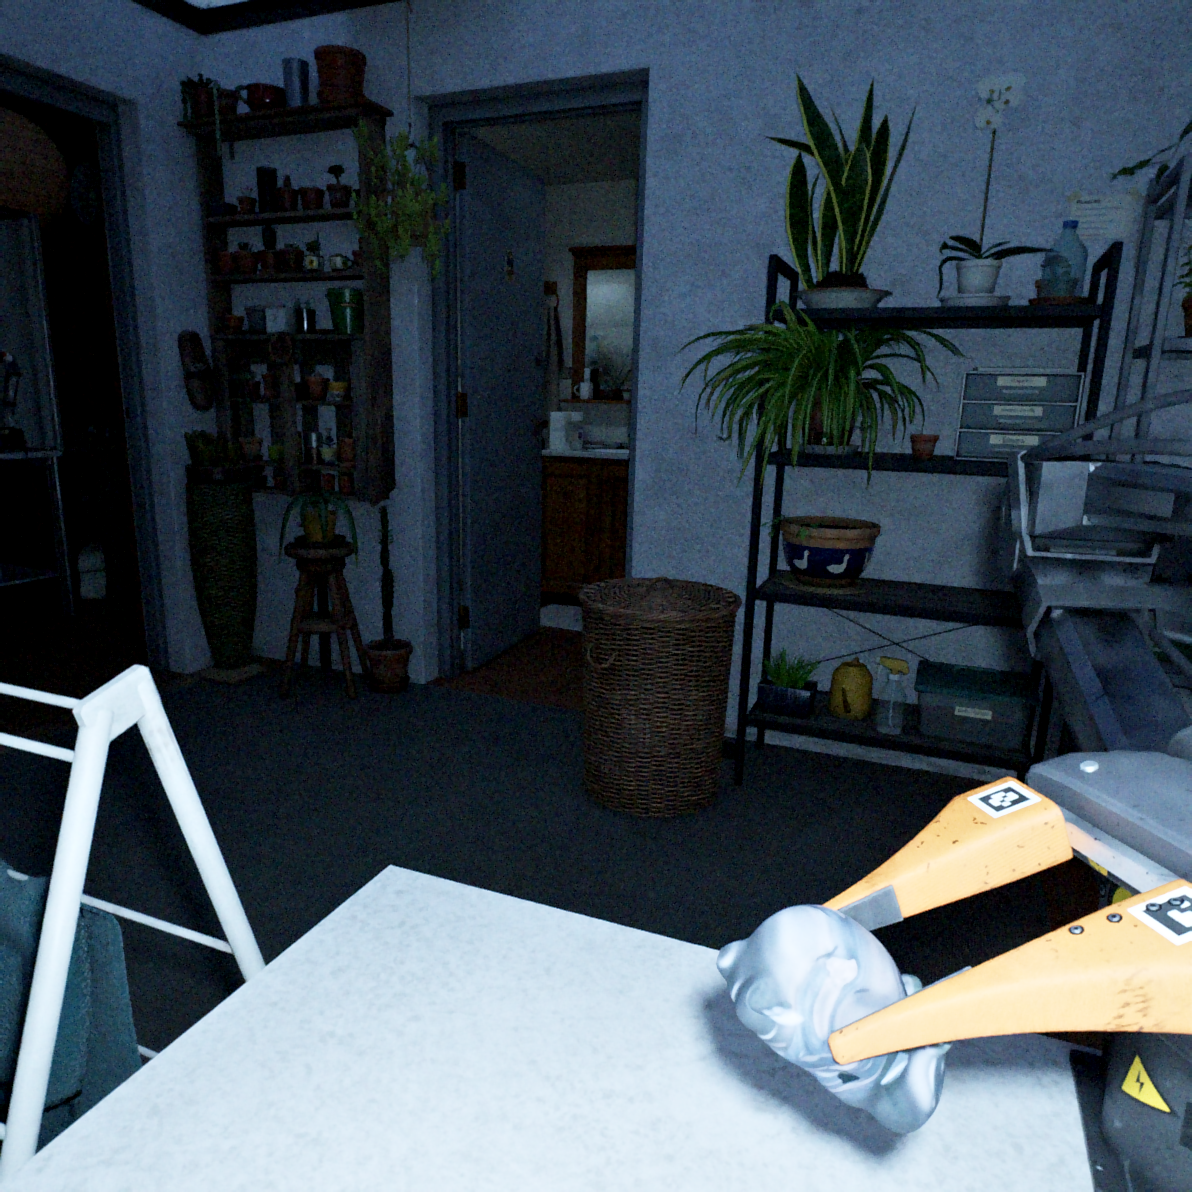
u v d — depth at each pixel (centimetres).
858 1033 23.9
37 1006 45.7
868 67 239.4
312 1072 44.8
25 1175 38.6
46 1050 45.9
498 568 370.3
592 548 456.2
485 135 382.9
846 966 24.9
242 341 340.0
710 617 223.4
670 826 232.0
